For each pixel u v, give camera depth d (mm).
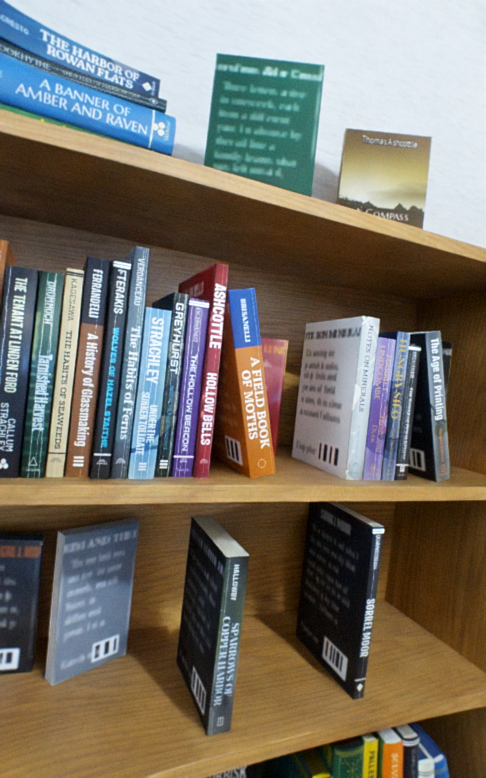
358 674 586
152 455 459
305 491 502
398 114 863
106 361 434
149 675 592
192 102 711
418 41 873
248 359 494
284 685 601
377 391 570
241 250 650
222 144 580
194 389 479
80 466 439
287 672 629
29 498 395
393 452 583
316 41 789
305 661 659
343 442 566
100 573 590
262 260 693
